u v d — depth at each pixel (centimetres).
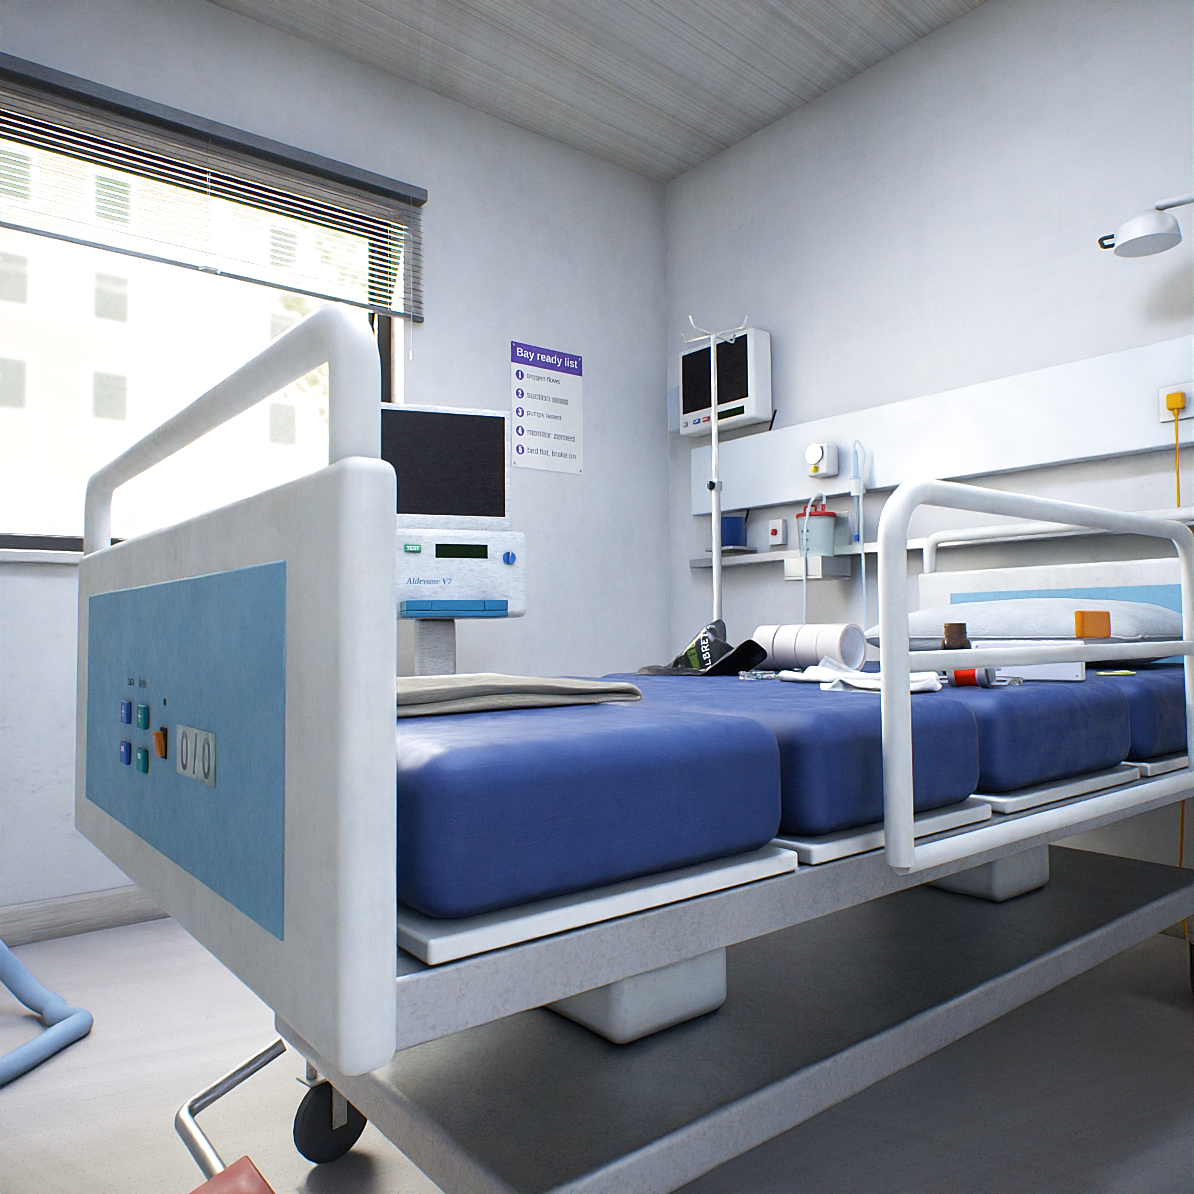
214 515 78.9
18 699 229.8
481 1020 66.3
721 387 330.6
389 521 59.2
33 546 240.5
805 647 173.1
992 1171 128.7
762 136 336.6
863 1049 111.7
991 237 266.5
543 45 287.5
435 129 311.5
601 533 349.4
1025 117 259.3
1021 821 106.0
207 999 192.1
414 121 306.6
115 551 110.4
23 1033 176.5
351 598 57.5
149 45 255.5
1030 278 257.2
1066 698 126.5
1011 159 262.3
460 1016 65.3
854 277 303.6
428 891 66.0
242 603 72.0
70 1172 130.7
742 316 342.5
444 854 65.9
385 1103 102.0
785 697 114.2
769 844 94.4
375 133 297.5
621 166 363.0
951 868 105.5
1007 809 114.0
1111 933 154.9
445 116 314.1
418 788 67.0
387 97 300.7
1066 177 250.0
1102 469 241.1
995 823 111.9
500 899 68.5
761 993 127.2
